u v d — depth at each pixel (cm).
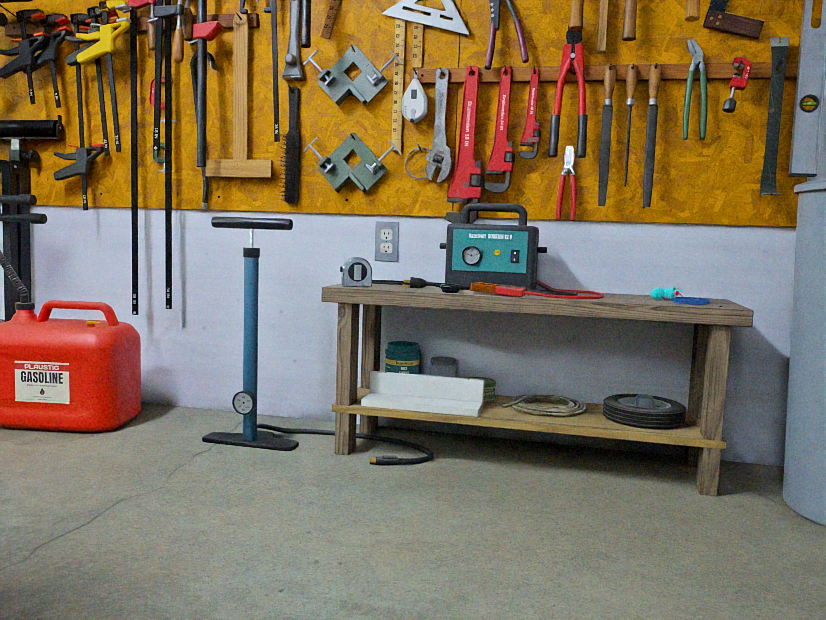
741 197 180.5
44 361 190.2
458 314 201.8
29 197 208.7
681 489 165.6
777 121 173.6
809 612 111.9
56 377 190.4
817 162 170.2
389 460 175.0
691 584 119.7
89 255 228.2
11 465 166.1
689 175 182.9
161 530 133.6
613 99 185.4
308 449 186.0
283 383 216.7
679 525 144.5
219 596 110.5
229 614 105.5
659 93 182.6
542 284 181.4
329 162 203.0
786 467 157.8
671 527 143.3
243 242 215.2
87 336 190.2
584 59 186.1
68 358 189.5
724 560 129.2
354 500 151.8
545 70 186.8
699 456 165.7
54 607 105.7
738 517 149.8
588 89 186.6
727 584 120.1
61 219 229.3
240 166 207.7
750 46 176.7
